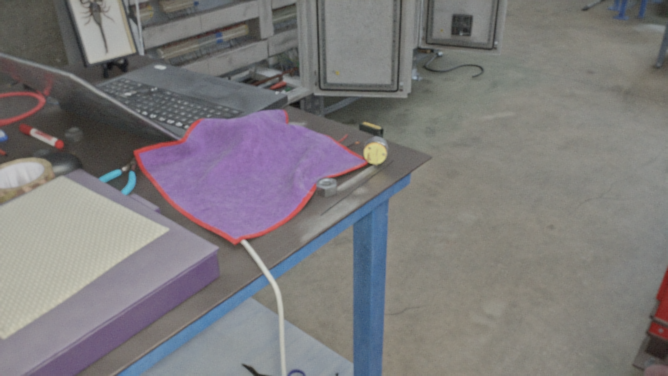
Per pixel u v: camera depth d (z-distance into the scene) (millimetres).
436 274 2010
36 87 1071
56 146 1019
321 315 1845
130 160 979
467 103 3317
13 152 1015
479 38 3432
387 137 2950
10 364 533
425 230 2240
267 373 1346
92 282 637
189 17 2647
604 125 3040
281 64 3206
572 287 1935
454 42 3479
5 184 868
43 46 2387
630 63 3901
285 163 947
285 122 1054
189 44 2725
